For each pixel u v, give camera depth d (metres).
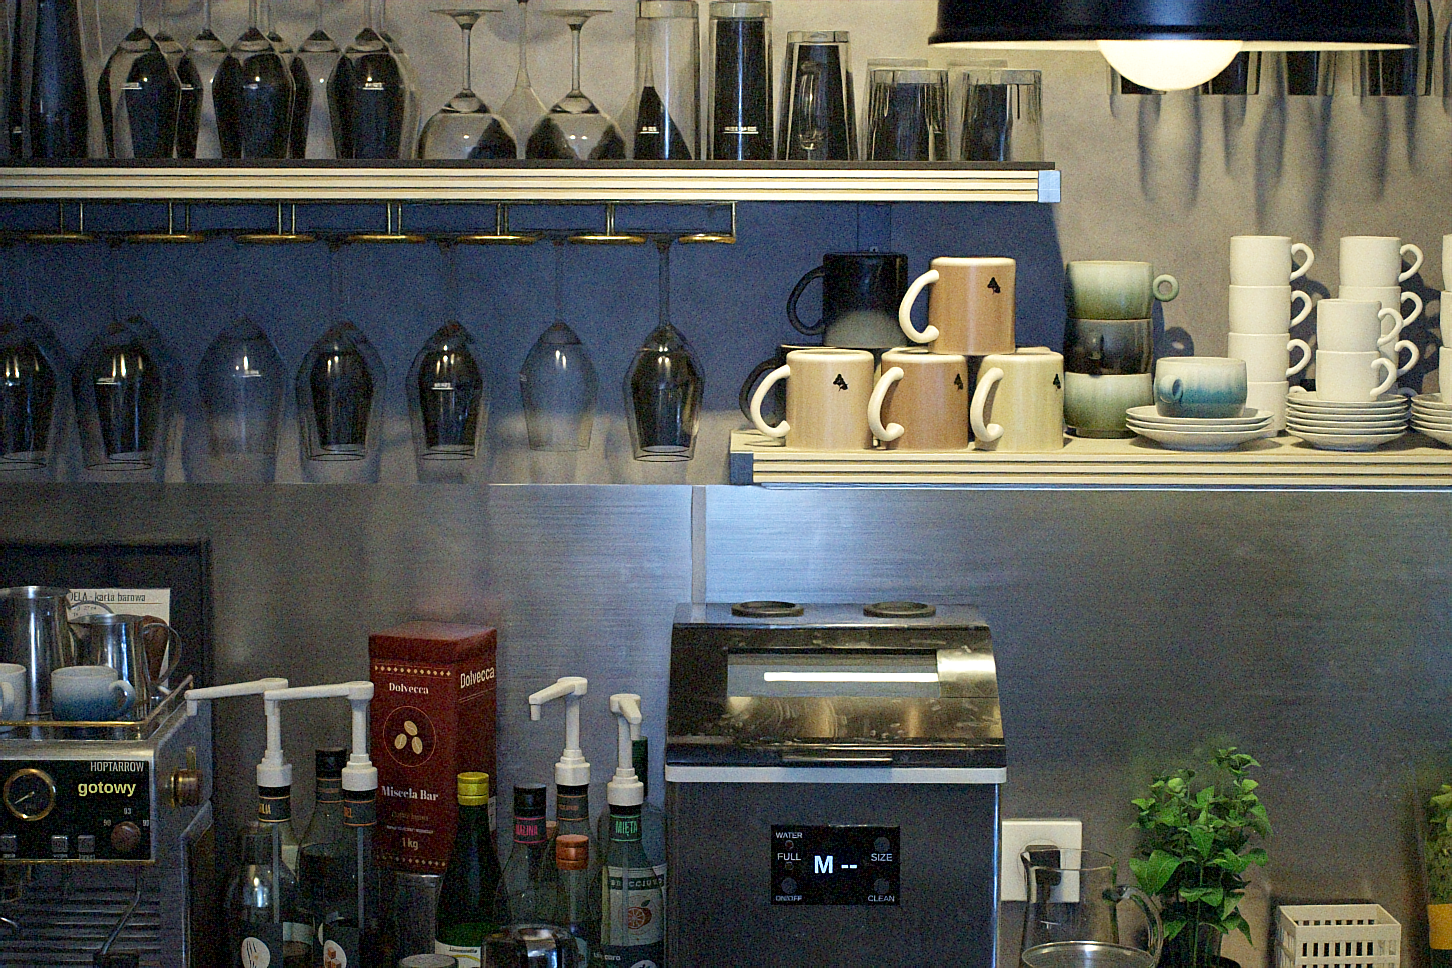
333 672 3.330
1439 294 3.278
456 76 3.261
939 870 2.896
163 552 3.308
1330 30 1.518
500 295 3.286
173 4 3.255
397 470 3.308
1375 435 3.089
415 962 3.045
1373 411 3.087
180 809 3.048
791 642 3.056
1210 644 3.319
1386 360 3.105
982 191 3.055
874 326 3.176
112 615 3.087
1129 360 3.197
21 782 2.929
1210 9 1.502
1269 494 3.301
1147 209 3.271
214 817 3.333
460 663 3.182
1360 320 3.101
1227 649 3.320
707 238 3.075
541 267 3.283
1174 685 3.324
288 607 3.323
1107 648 3.321
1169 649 3.320
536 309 3.288
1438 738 3.329
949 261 3.100
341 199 3.061
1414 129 3.260
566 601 3.319
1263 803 3.338
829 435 3.095
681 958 2.907
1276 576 3.311
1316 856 3.344
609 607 3.320
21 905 3.099
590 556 3.314
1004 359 3.091
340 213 3.278
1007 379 3.091
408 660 3.189
